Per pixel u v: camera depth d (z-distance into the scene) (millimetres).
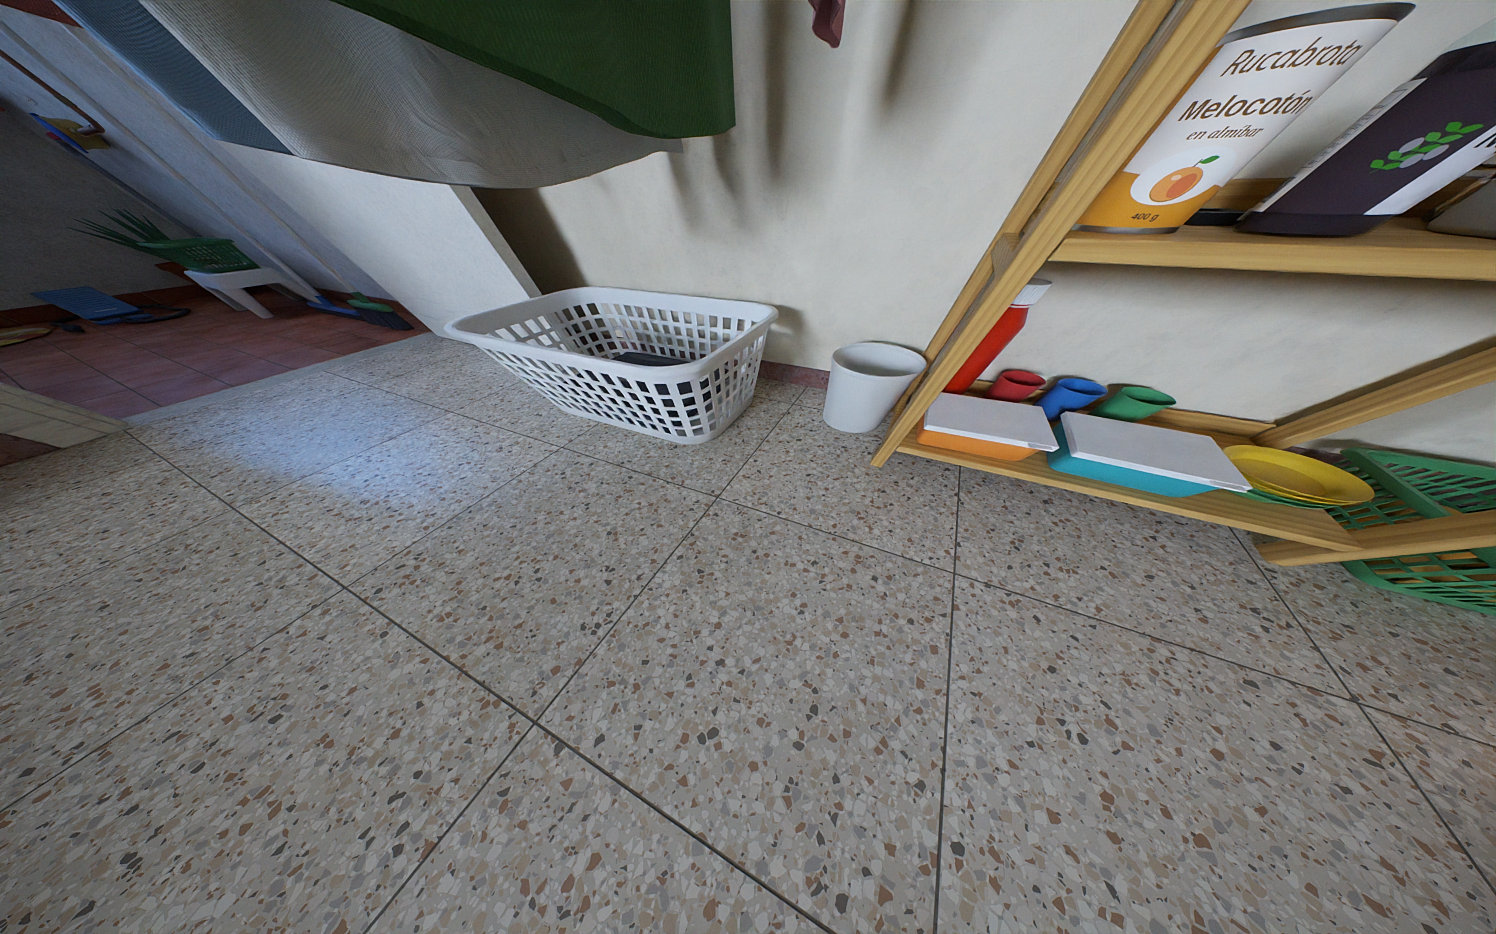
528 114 254
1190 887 229
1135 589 394
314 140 182
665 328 821
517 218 694
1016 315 419
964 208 410
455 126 220
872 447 613
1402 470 437
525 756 287
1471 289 321
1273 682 320
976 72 320
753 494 525
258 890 234
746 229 534
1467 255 172
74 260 1336
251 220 1152
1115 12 269
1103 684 321
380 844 250
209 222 1300
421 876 238
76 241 1325
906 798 264
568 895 231
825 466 574
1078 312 461
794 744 290
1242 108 179
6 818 264
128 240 1328
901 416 454
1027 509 492
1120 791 265
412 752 291
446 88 209
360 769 283
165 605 399
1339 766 274
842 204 455
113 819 262
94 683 336
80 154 1138
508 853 246
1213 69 179
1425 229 229
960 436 450
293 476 578
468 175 236
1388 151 173
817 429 660
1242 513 387
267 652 356
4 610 398
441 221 585
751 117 411
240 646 361
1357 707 304
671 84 270
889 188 421
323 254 1170
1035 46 296
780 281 591
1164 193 214
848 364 614
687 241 592
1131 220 230
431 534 475
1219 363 450
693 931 219
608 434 659
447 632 369
